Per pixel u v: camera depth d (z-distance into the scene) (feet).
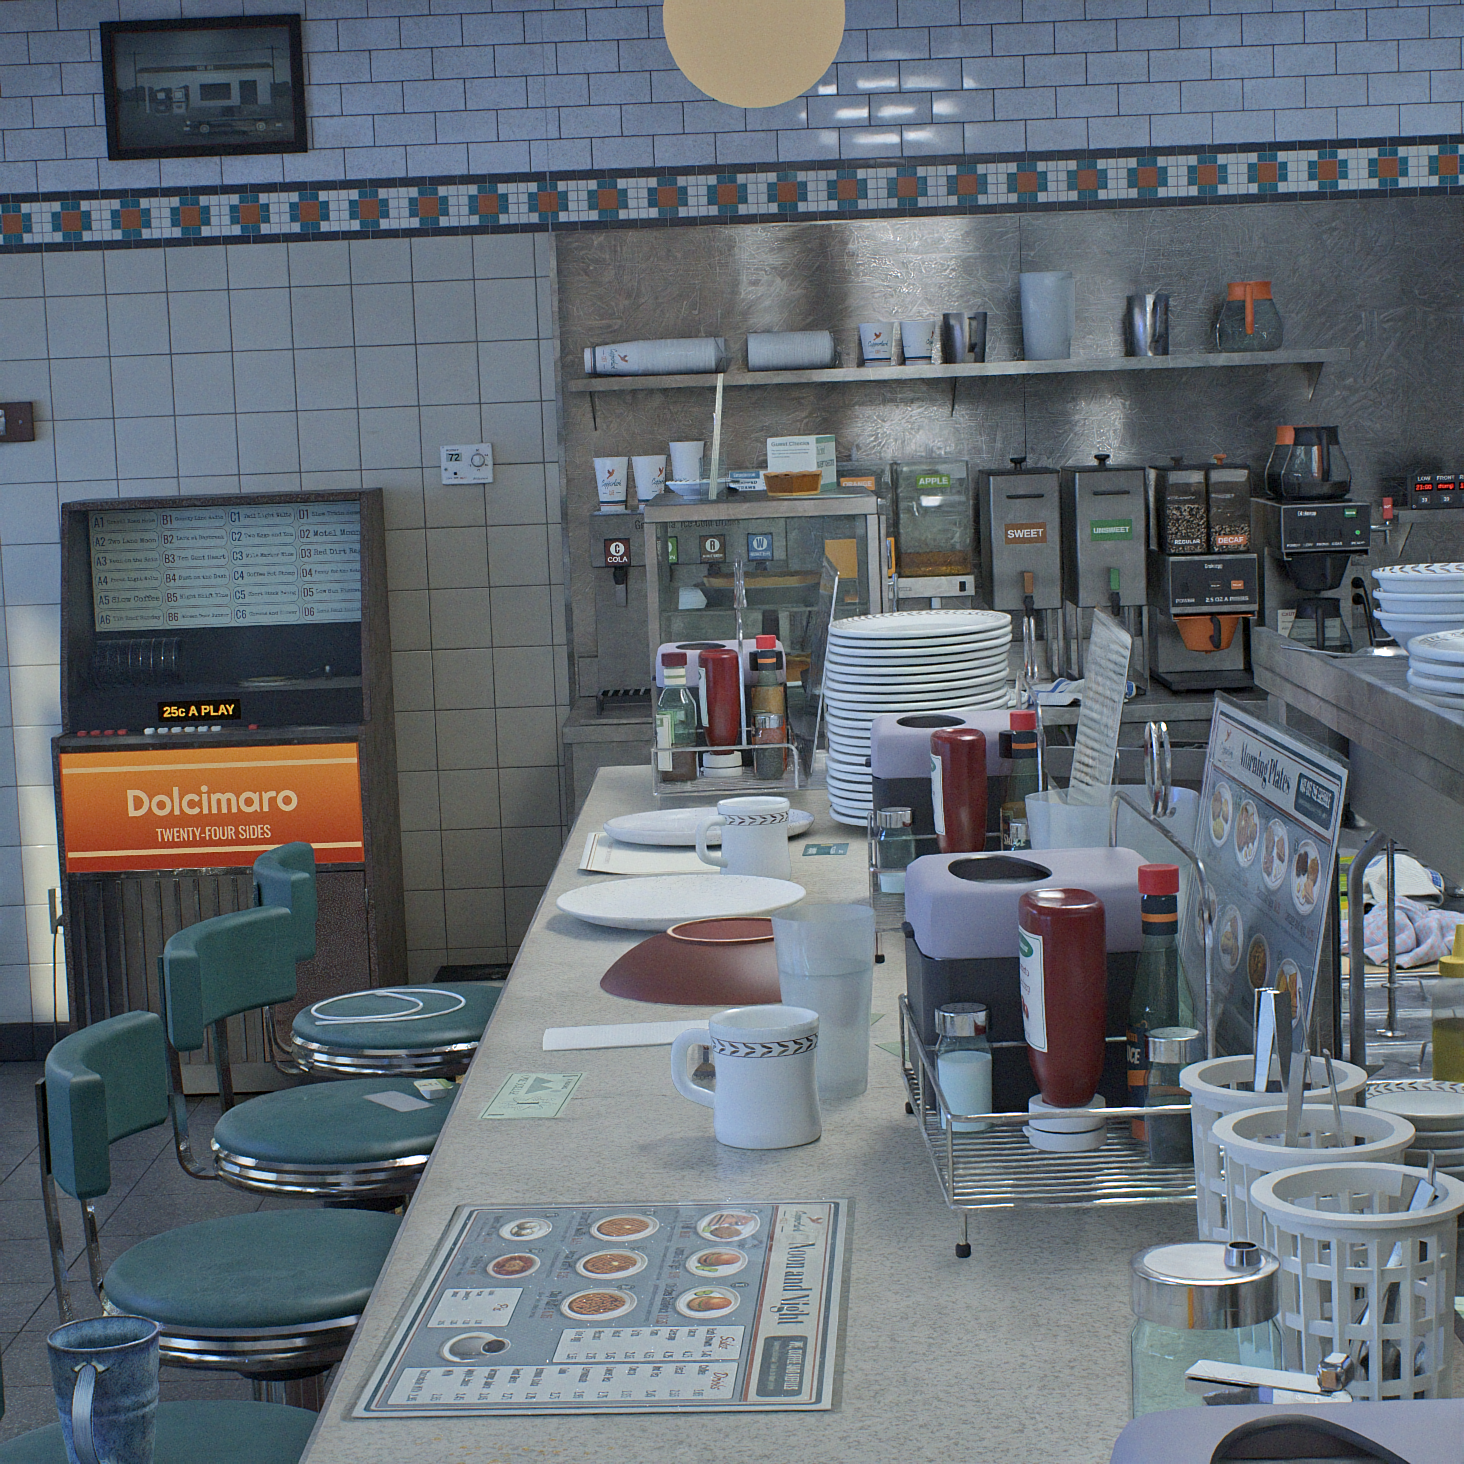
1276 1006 5.801
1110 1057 6.878
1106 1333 5.685
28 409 24.328
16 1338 17.496
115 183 24.204
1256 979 6.657
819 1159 7.056
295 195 24.199
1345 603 23.443
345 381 24.373
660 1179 6.933
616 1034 8.493
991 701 12.414
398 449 24.433
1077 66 24.006
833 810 12.349
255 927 12.442
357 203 24.201
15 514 24.533
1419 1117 8.696
